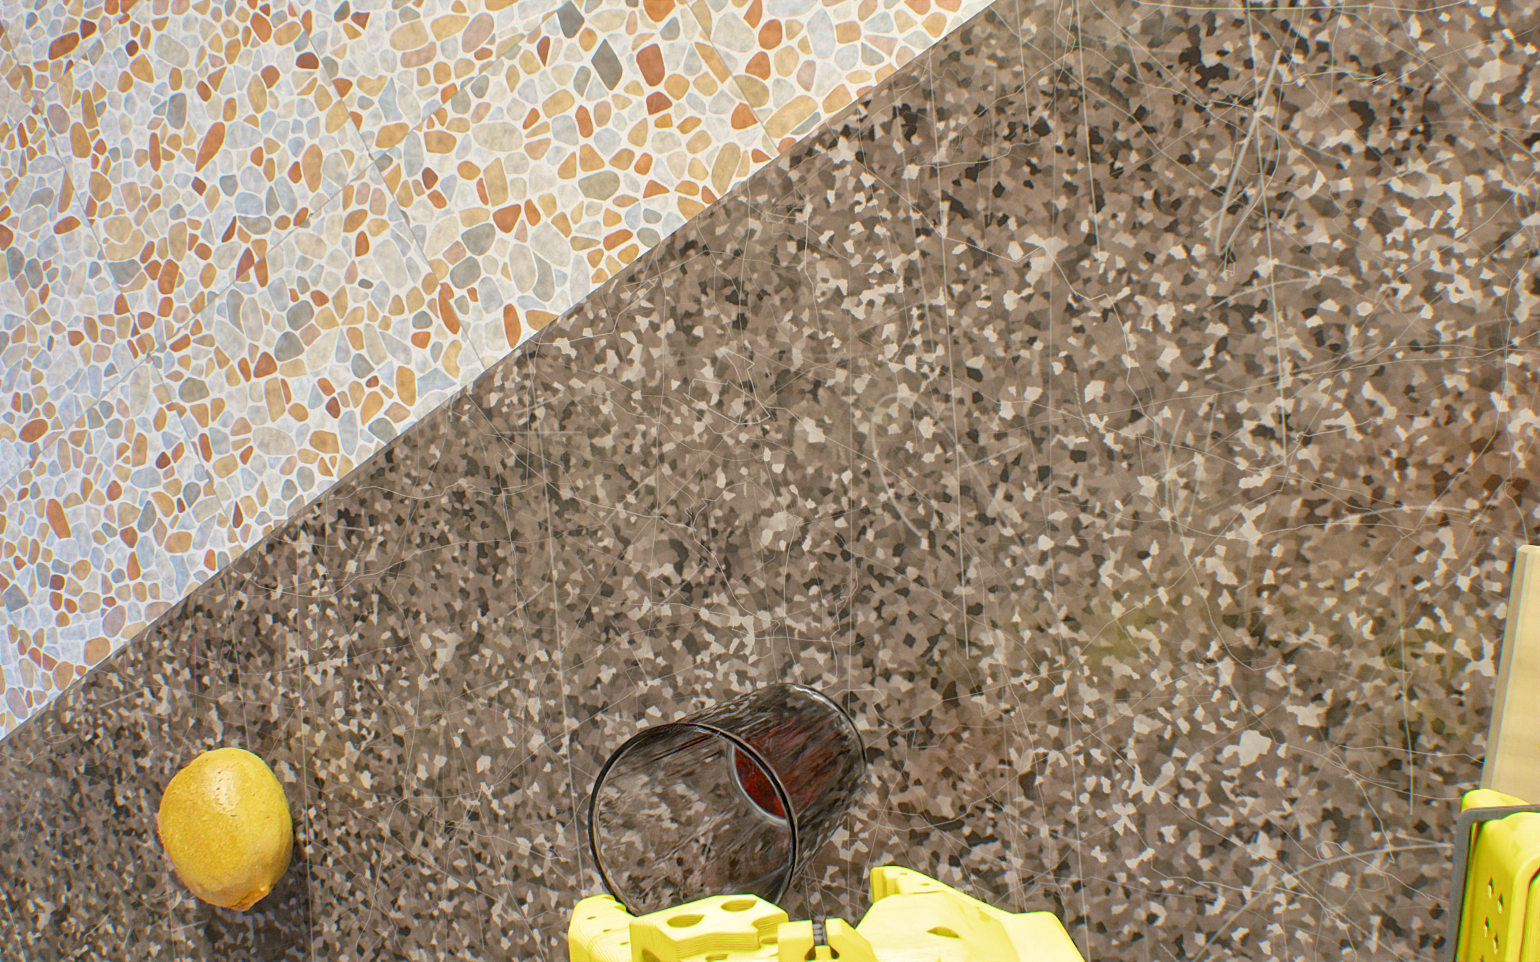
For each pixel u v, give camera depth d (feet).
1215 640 1.199
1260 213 1.173
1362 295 1.145
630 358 1.391
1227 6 1.175
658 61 4.547
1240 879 1.197
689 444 1.371
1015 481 1.257
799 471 1.331
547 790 1.442
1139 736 1.225
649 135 4.567
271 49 5.116
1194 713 1.207
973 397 1.269
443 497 1.475
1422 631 1.137
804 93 4.371
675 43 4.523
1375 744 1.153
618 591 1.404
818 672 1.331
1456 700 1.128
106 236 5.442
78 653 5.571
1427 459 1.131
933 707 1.292
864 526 1.310
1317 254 1.157
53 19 5.527
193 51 5.254
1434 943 1.139
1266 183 1.170
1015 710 1.264
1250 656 1.188
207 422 5.276
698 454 1.368
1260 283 1.175
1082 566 1.238
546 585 1.434
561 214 4.694
